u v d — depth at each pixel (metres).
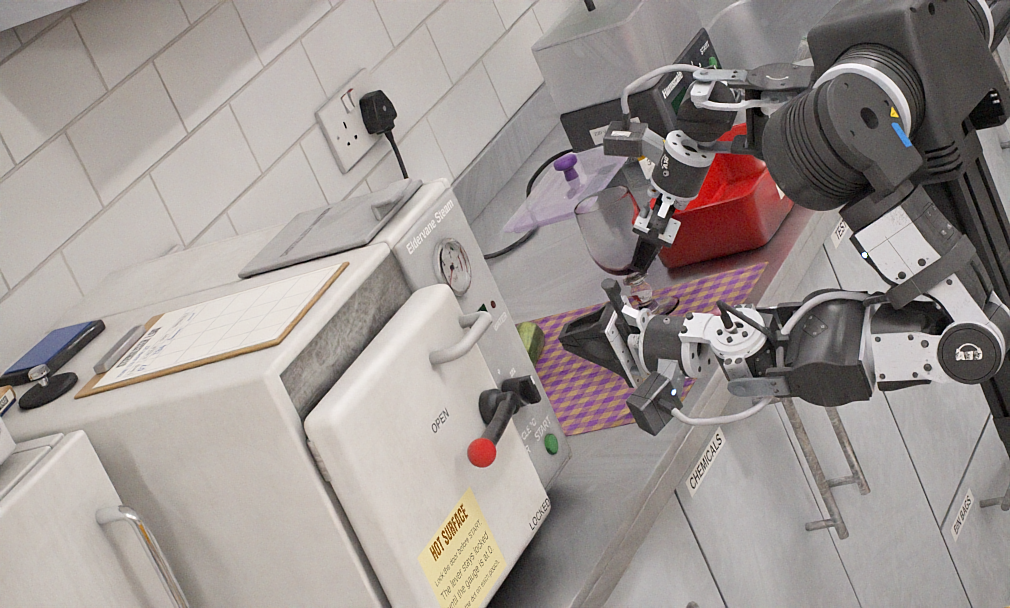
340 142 3.278
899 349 2.307
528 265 3.258
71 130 2.838
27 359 2.478
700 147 2.795
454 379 2.342
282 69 3.216
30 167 2.766
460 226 2.492
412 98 3.468
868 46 2.357
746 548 2.708
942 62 2.357
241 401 2.199
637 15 3.368
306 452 2.204
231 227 3.055
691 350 2.404
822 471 2.806
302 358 2.230
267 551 2.268
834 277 3.058
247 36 3.166
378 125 3.327
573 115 3.429
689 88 2.784
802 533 2.834
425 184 2.501
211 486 2.257
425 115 3.488
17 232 2.726
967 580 3.218
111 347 2.445
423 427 2.281
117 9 2.954
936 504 3.183
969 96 2.388
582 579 2.368
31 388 2.404
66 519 2.159
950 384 3.307
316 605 2.276
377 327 2.341
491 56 3.677
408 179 2.448
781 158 2.290
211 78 3.083
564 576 2.390
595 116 3.416
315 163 3.236
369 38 3.407
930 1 2.354
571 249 3.244
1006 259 2.466
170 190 2.968
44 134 2.797
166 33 3.025
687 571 2.584
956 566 3.197
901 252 2.287
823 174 2.276
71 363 2.453
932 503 3.172
